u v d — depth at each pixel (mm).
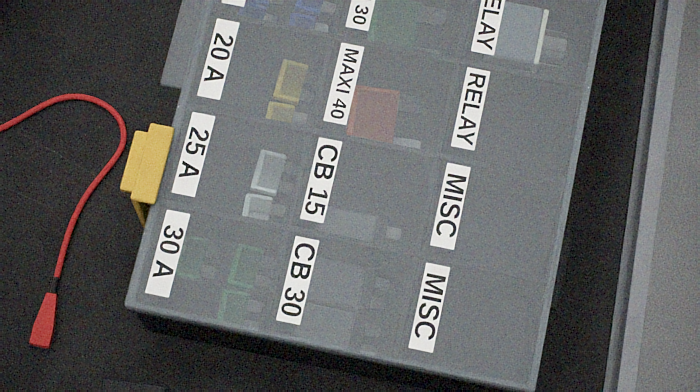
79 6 808
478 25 754
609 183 776
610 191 775
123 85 795
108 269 766
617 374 737
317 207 728
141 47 801
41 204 776
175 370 751
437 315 712
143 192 727
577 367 749
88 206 776
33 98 793
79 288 763
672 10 783
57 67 798
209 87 746
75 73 797
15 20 806
